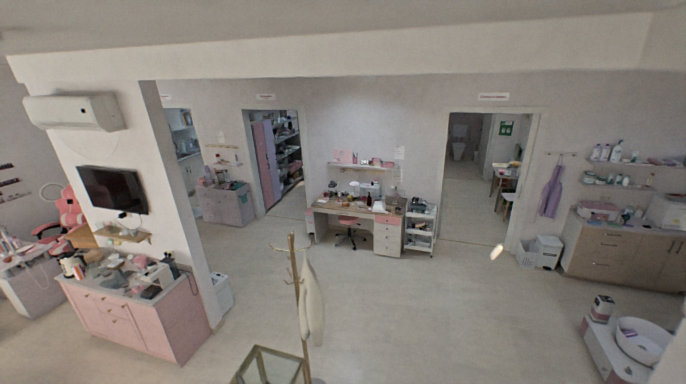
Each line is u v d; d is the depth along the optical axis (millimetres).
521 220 4036
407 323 3208
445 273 3940
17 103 4172
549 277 3803
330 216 5027
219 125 4991
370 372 2714
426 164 4149
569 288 3611
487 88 3546
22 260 3243
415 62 1487
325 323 3245
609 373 2486
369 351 2912
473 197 6080
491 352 2859
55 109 2220
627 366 2421
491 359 2792
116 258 2984
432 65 1468
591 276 3628
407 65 1504
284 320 3302
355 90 4046
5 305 3661
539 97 3419
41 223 4548
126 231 2769
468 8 953
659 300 3389
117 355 2963
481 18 1198
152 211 2665
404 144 4133
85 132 2520
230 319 3340
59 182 4721
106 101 2185
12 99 4119
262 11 877
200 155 6787
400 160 4245
